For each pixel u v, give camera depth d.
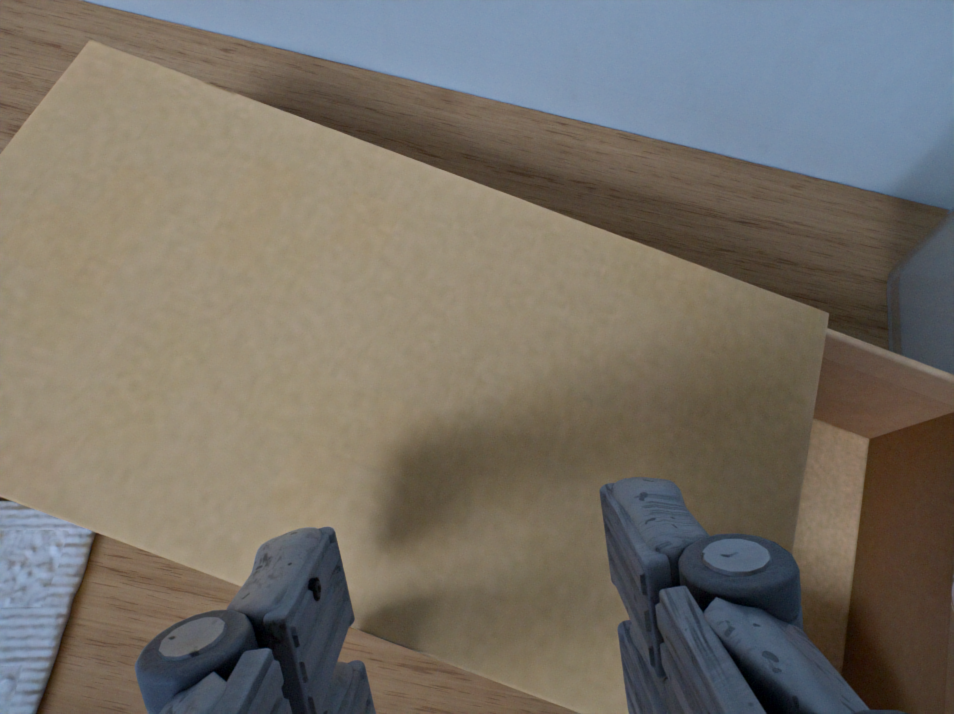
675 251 0.251
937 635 0.170
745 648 0.070
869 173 0.266
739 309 0.175
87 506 0.138
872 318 0.251
